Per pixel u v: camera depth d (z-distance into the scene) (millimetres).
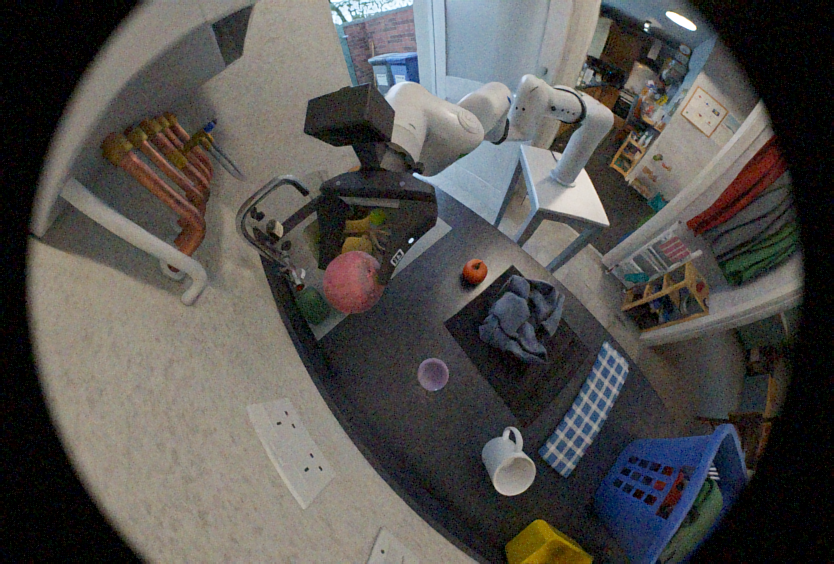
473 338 406
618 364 314
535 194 560
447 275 478
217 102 237
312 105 110
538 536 162
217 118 264
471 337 407
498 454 255
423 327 433
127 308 76
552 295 364
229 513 55
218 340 192
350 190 190
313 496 132
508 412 335
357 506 166
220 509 52
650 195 1534
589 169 1868
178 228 197
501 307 362
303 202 652
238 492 78
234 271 329
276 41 218
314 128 116
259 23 156
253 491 91
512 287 407
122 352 56
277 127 401
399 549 123
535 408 325
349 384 394
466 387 369
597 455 246
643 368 917
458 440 324
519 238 705
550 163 625
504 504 244
